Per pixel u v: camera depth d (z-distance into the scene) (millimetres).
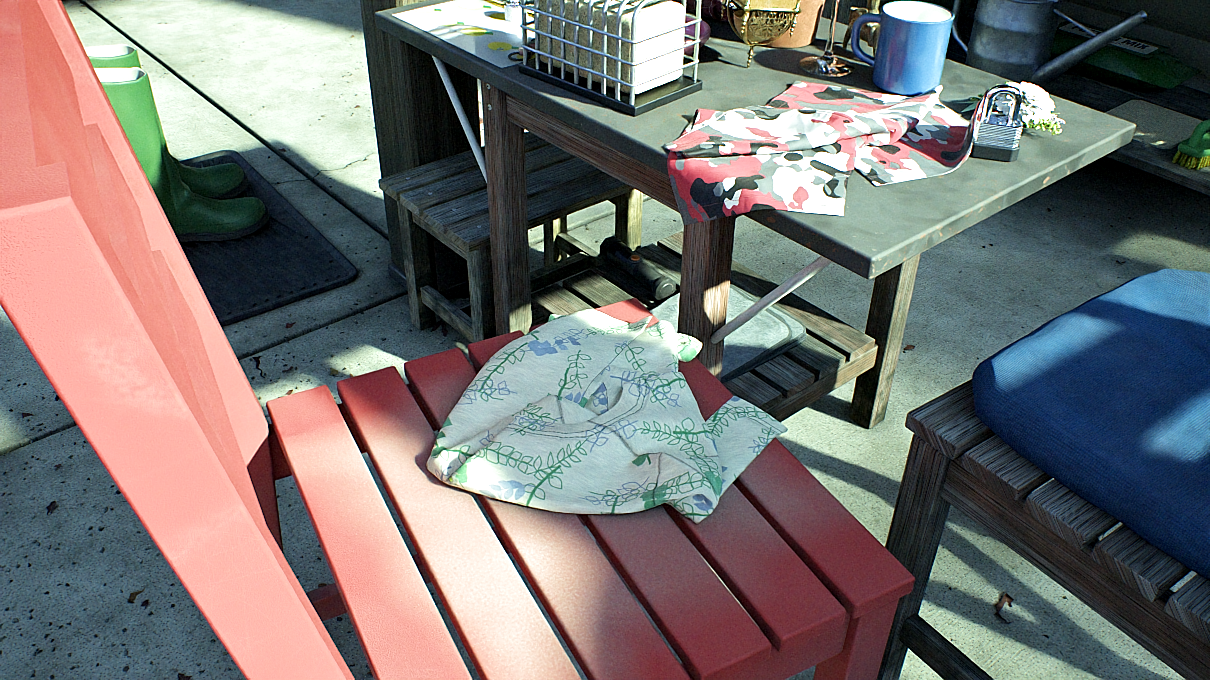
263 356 1752
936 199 999
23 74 454
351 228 2121
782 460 894
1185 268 2027
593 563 794
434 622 745
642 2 1096
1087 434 845
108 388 388
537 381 952
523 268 1516
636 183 1198
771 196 993
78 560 1365
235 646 490
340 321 1841
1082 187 2317
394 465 883
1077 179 2351
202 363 711
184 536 441
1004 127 1053
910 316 1872
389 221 1888
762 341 1473
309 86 2768
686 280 1172
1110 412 871
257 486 955
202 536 446
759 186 1004
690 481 834
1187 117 2125
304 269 1976
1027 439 871
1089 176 2365
